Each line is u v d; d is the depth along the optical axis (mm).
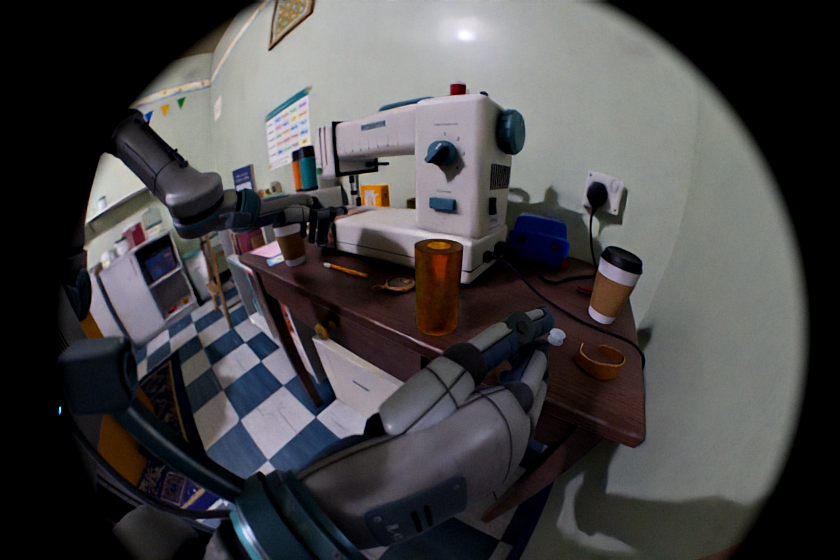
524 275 422
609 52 178
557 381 229
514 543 592
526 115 401
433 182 311
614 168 366
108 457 318
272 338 1299
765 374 76
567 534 353
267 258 519
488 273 422
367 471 71
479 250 350
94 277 592
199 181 162
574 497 446
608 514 267
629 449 326
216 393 1017
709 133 134
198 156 1295
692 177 247
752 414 81
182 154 1122
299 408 1014
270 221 272
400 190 719
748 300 117
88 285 117
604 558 193
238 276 1307
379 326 304
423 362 332
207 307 1741
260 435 875
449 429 82
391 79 478
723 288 173
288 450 842
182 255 1644
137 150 82
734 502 57
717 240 187
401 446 78
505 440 87
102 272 677
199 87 771
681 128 200
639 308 497
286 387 1104
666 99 178
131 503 135
